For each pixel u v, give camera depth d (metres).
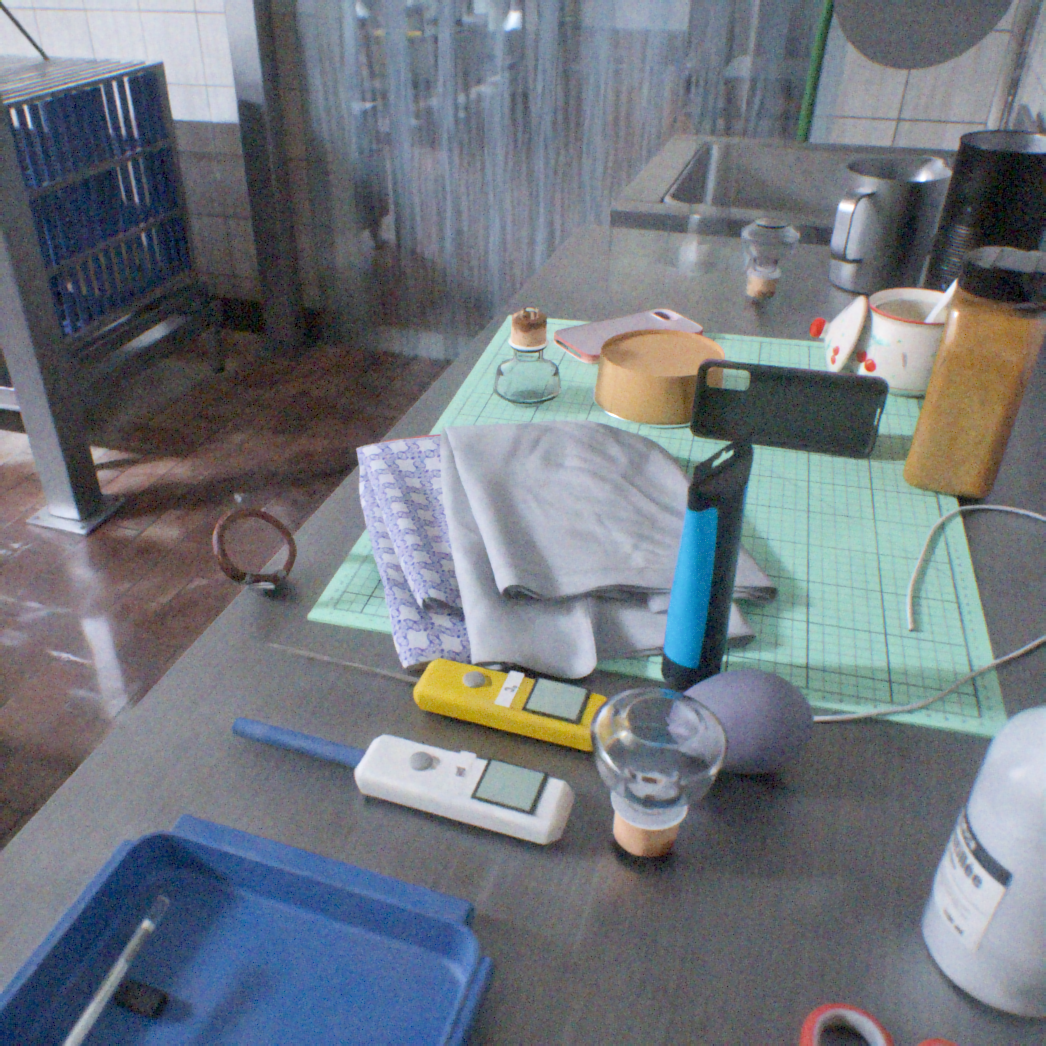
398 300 3.790
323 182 3.140
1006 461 0.869
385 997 0.462
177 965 0.478
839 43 2.450
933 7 1.961
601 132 6.123
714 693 0.556
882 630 0.677
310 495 2.613
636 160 5.520
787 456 0.878
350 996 0.463
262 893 0.507
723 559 0.572
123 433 2.927
